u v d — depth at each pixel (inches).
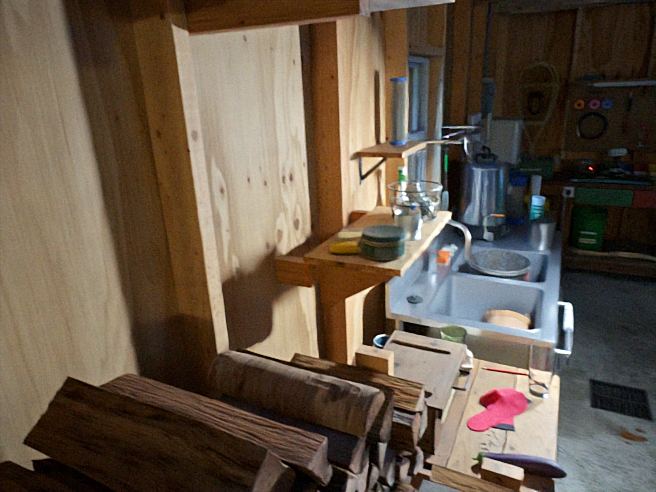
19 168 25.03
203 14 29.48
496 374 62.67
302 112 51.30
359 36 62.70
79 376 29.71
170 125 31.57
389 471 37.03
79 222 28.54
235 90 40.56
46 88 25.86
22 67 24.61
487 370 63.61
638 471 85.60
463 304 87.85
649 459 88.14
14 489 19.39
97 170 29.27
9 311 25.36
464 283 86.45
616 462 87.78
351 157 64.67
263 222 46.72
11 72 24.15
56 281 27.62
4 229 24.67
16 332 25.83
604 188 154.95
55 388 28.30
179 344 37.68
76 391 23.43
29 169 25.50
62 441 21.68
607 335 130.33
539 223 100.50
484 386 60.34
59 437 21.89
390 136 71.45
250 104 42.70
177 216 33.97
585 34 167.35
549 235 96.53
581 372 114.68
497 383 60.82
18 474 20.24
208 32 30.28
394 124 70.05
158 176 33.57
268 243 47.97
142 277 33.47
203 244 33.85
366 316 77.30
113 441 20.91
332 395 29.85
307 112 52.29
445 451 50.06
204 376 38.35
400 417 39.09
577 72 172.00
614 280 164.59
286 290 52.37
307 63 51.12
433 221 57.49
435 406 47.49
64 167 27.30
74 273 28.61
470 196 103.32
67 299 28.38
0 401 25.45
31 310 26.45
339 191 55.14
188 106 31.01
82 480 20.81
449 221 80.86
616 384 109.75
